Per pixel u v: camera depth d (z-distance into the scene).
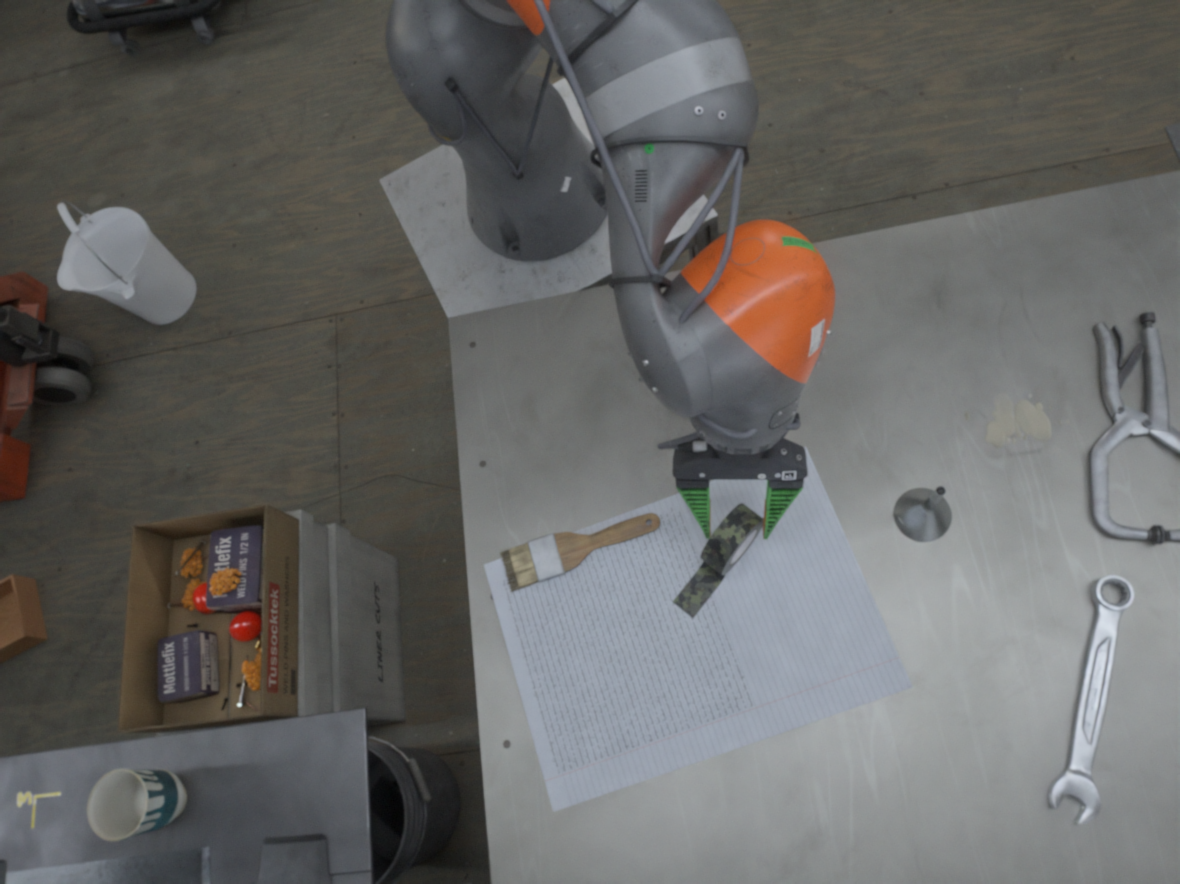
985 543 0.954
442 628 2.068
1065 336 1.012
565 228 1.290
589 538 1.028
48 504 2.390
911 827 0.877
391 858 1.914
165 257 2.382
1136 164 2.126
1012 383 1.006
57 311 2.611
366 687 1.830
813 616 0.961
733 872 0.894
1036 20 2.312
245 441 2.338
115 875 1.060
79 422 2.461
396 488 2.209
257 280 2.507
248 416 2.362
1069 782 0.851
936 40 2.349
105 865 1.066
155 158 2.741
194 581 1.658
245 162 2.664
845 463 1.011
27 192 2.800
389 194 1.426
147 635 1.596
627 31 0.609
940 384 1.021
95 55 2.954
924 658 0.927
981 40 2.323
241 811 1.059
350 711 1.074
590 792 0.944
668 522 1.026
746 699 0.946
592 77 0.637
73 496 2.383
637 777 0.940
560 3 0.614
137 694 1.543
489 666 1.011
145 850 1.064
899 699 0.919
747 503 1.016
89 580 2.288
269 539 1.561
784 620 0.966
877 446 1.011
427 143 2.555
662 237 0.660
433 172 1.424
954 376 1.021
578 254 1.322
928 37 2.356
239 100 2.755
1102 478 0.939
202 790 1.076
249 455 2.321
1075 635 0.907
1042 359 1.008
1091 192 1.064
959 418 1.004
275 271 2.505
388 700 1.933
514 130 1.110
